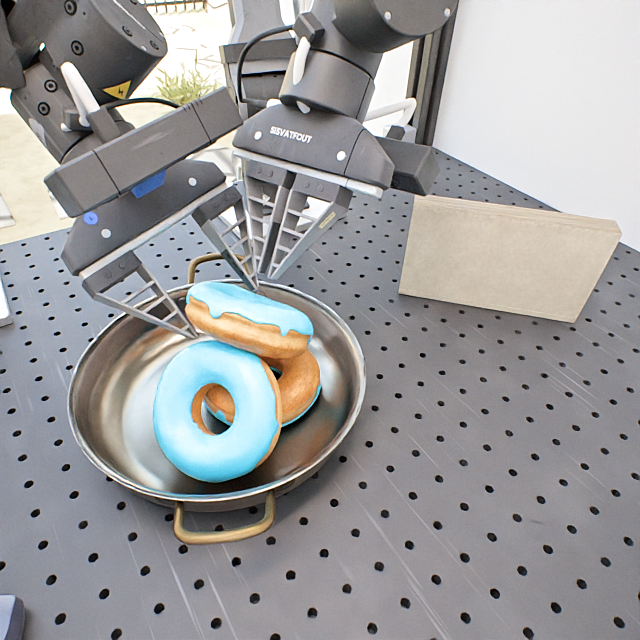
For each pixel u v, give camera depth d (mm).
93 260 327
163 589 299
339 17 291
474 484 356
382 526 332
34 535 322
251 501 315
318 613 291
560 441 385
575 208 637
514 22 619
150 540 321
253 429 324
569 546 324
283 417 371
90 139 322
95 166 268
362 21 274
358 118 329
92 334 464
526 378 434
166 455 343
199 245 579
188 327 359
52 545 318
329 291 519
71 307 492
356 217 634
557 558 318
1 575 303
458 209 440
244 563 312
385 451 375
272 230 356
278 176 349
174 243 581
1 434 379
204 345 347
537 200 679
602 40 542
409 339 468
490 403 412
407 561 315
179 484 350
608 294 526
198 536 268
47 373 426
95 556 318
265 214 606
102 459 318
